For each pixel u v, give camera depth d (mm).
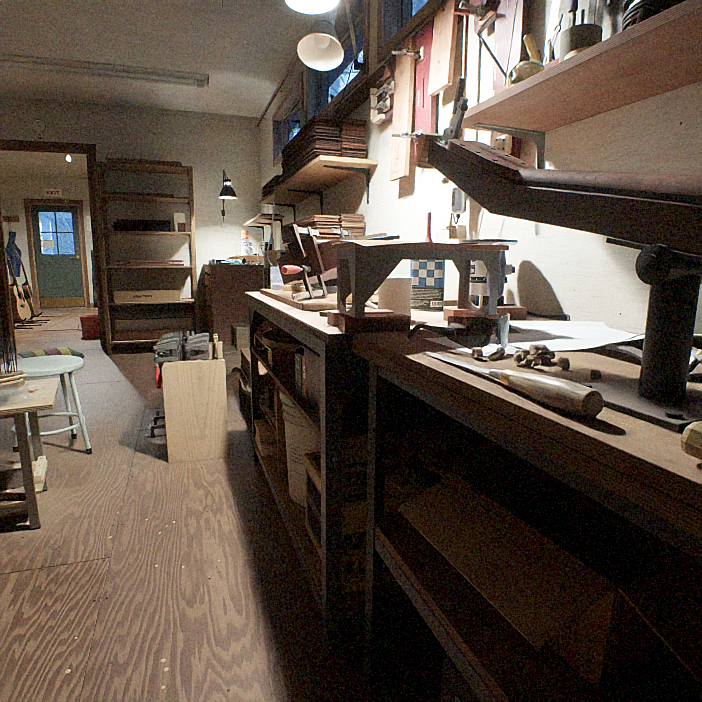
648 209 433
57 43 3249
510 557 604
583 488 419
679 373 435
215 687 1018
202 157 4991
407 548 838
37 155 6804
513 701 534
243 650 1124
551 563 574
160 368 2200
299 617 1237
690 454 317
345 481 1421
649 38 653
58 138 4510
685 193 399
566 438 400
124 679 1029
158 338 4826
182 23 3017
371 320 920
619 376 575
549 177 556
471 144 731
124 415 2848
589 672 556
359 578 1125
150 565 1440
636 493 336
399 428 1078
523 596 545
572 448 394
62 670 1044
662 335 435
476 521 684
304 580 1387
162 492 1906
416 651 1127
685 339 429
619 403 436
